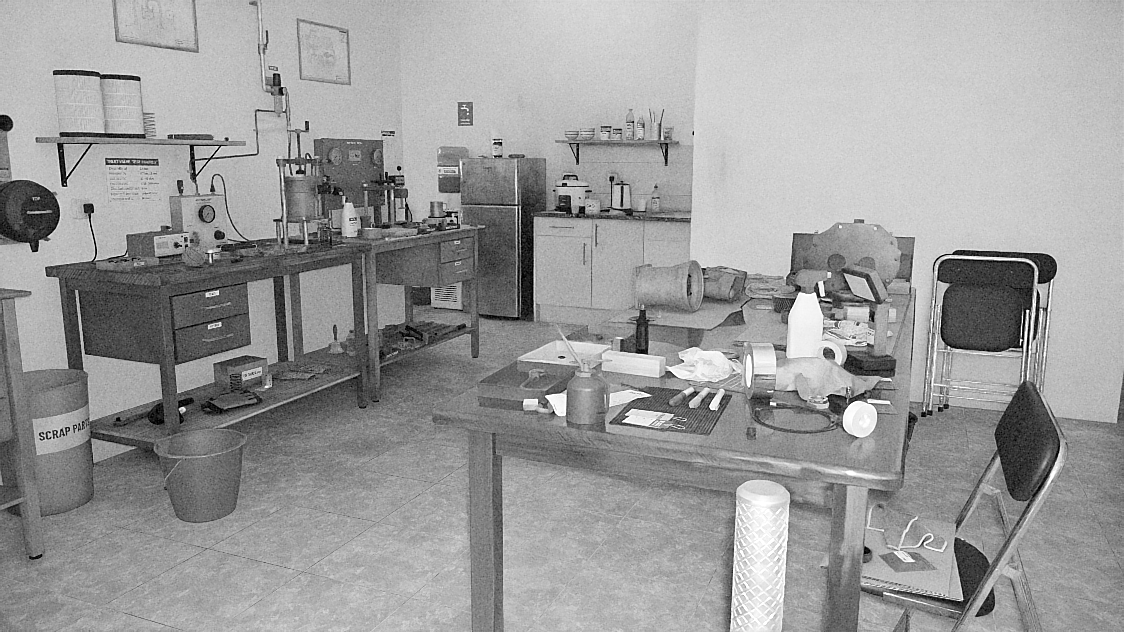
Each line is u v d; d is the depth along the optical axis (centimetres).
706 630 234.5
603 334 261.5
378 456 368.4
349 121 498.5
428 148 740.5
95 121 324.7
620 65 660.3
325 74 474.9
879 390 201.8
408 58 732.8
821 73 443.8
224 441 318.8
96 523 300.3
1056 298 419.2
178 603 247.1
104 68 348.5
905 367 224.1
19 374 262.9
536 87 690.9
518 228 654.0
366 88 511.0
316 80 467.2
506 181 648.0
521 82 695.3
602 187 683.1
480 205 660.9
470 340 600.2
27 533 271.3
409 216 760.4
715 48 462.8
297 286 457.1
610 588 257.0
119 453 370.0
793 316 229.6
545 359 229.5
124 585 257.3
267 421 415.9
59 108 320.7
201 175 399.7
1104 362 415.9
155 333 323.7
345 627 235.0
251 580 260.7
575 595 252.8
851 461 154.6
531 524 301.3
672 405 186.6
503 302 667.4
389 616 240.8
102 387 359.5
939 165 429.4
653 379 210.7
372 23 511.4
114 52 352.2
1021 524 155.5
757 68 456.0
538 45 683.9
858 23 432.7
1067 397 425.0
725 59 461.7
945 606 168.6
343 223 454.0
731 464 159.8
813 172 454.0
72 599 249.0
